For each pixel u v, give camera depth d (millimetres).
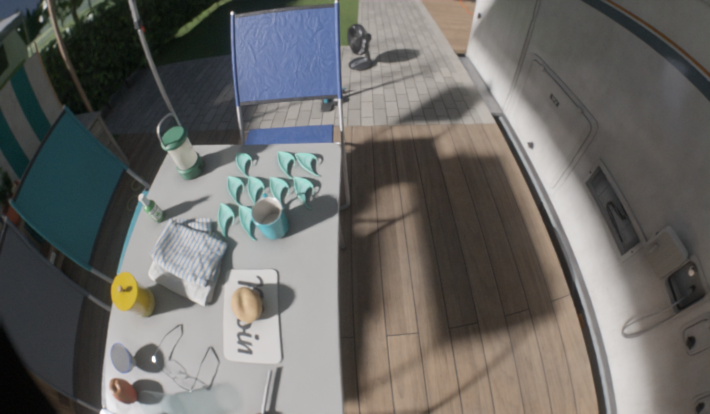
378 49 2985
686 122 616
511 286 1179
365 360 910
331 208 715
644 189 842
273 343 434
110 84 1908
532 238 1384
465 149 1898
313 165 821
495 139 1992
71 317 275
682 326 419
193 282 472
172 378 282
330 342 459
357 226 1423
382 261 1283
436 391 804
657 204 755
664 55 697
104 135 1235
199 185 720
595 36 1118
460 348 957
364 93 2331
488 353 928
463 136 1997
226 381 340
